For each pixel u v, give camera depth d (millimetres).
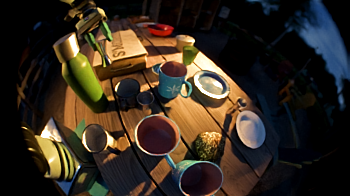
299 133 1403
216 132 348
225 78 578
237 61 1882
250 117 422
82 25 145
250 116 423
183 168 166
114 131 264
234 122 393
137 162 226
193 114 378
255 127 394
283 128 1396
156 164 237
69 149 129
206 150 264
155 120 242
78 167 111
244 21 29013
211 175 189
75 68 136
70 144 154
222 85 522
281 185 561
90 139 192
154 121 247
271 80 2598
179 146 291
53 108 624
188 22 3046
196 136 324
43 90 597
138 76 436
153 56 558
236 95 505
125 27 841
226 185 215
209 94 441
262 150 321
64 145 124
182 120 352
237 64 1926
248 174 244
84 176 121
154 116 220
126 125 290
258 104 854
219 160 279
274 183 632
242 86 1860
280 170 785
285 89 1930
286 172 732
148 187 181
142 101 303
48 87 711
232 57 1905
